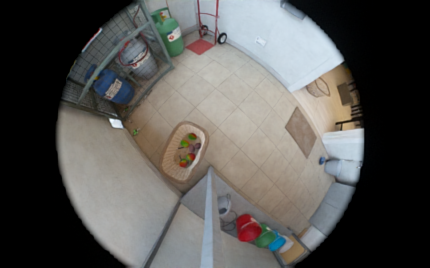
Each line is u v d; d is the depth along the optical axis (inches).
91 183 9.06
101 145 17.51
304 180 33.06
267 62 33.43
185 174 28.95
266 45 26.24
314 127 34.81
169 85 35.98
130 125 34.94
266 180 33.41
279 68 31.18
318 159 33.66
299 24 9.54
